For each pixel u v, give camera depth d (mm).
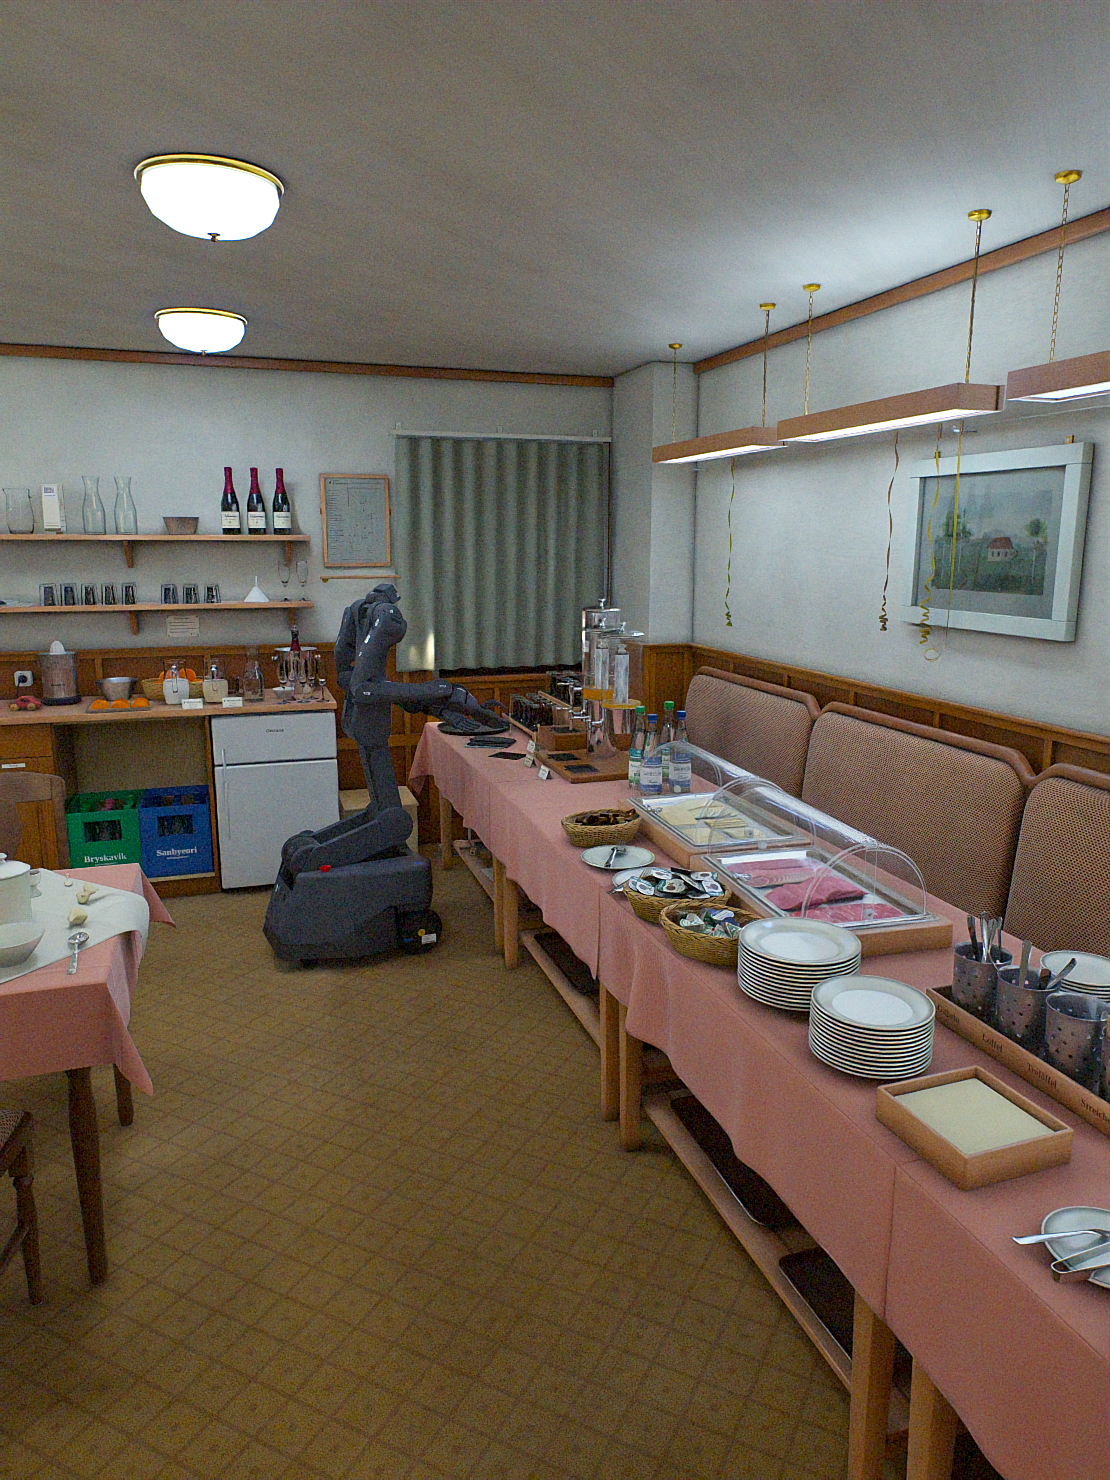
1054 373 2348
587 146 2209
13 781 3144
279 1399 1961
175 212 2339
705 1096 2095
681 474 5014
